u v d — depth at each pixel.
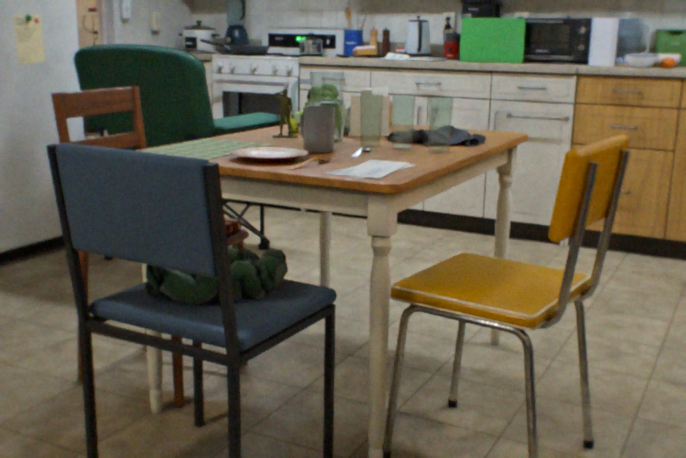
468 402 2.392
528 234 4.312
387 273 1.856
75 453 2.070
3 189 3.558
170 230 1.554
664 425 2.274
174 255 1.574
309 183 1.845
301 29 5.226
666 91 3.799
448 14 4.802
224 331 1.582
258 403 2.362
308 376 2.552
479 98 4.211
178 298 1.753
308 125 2.153
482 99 4.206
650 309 3.237
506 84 4.128
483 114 4.216
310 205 1.912
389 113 2.802
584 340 2.081
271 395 2.415
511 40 4.265
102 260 3.785
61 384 2.467
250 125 3.555
